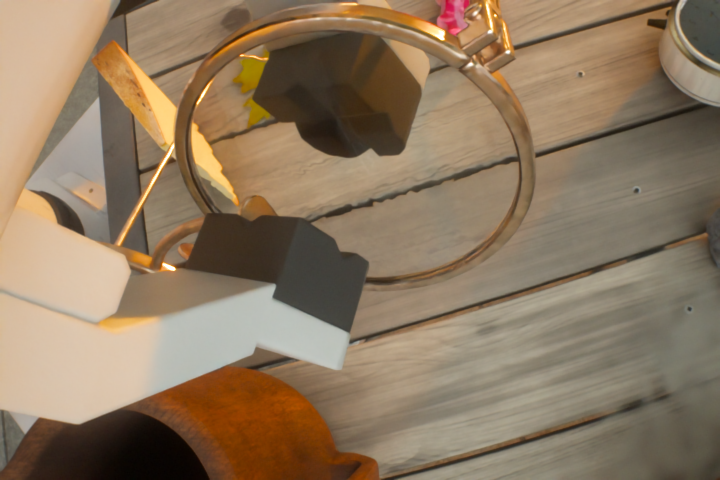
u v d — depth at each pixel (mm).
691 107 369
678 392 318
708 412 306
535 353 338
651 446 308
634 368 323
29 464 194
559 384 330
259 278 58
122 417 241
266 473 211
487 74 52
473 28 51
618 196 356
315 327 61
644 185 355
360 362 357
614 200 356
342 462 265
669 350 322
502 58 51
